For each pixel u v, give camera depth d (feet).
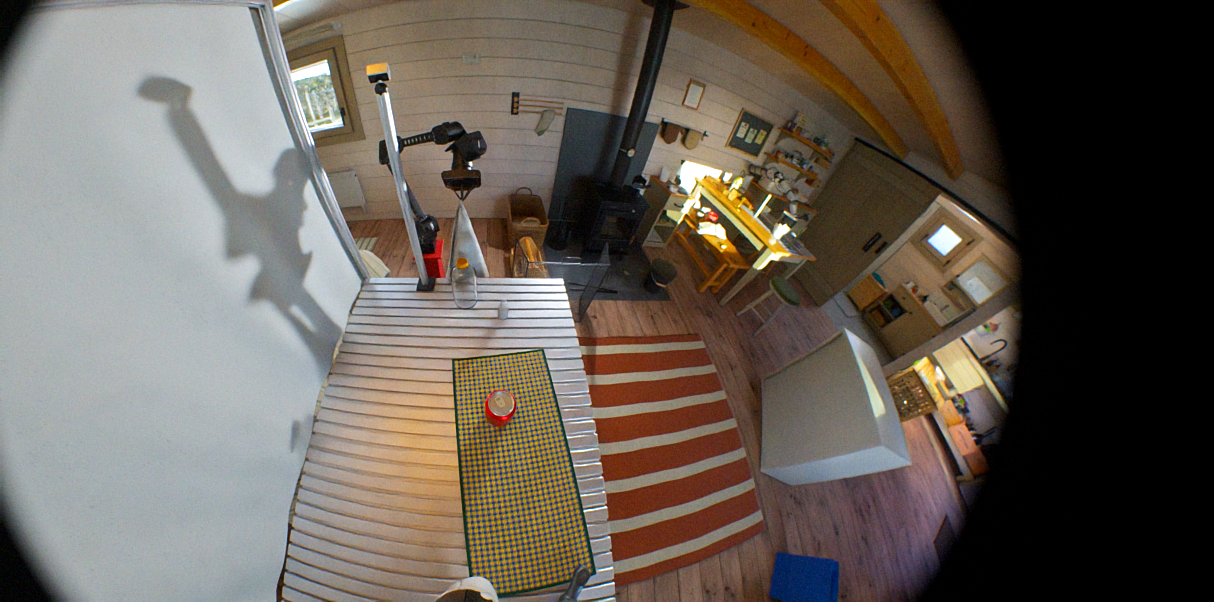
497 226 7.885
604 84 4.715
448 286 2.715
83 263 0.281
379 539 1.144
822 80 1.749
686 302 5.742
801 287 6.137
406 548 1.121
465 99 5.291
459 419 1.769
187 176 0.690
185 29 0.398
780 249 3.727
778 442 2.677
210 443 0.740
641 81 3.686
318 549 1.018
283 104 1.217
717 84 3.984
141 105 0.371
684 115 4.890
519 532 1.213
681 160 5.672
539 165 6.666
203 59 0.560
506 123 5.763
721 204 5.437
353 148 6.203
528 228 6.170
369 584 0.916
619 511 2.814
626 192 5.645
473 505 1.343
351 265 2.474
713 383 4.123
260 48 0.855
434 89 5.073
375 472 1.466
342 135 5.807
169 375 0.613
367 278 2.722
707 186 5.769
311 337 1.792
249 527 0.791
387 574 0.981
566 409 1.853
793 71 2.495
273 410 1.268
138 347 0.489
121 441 0.326
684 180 6.437
